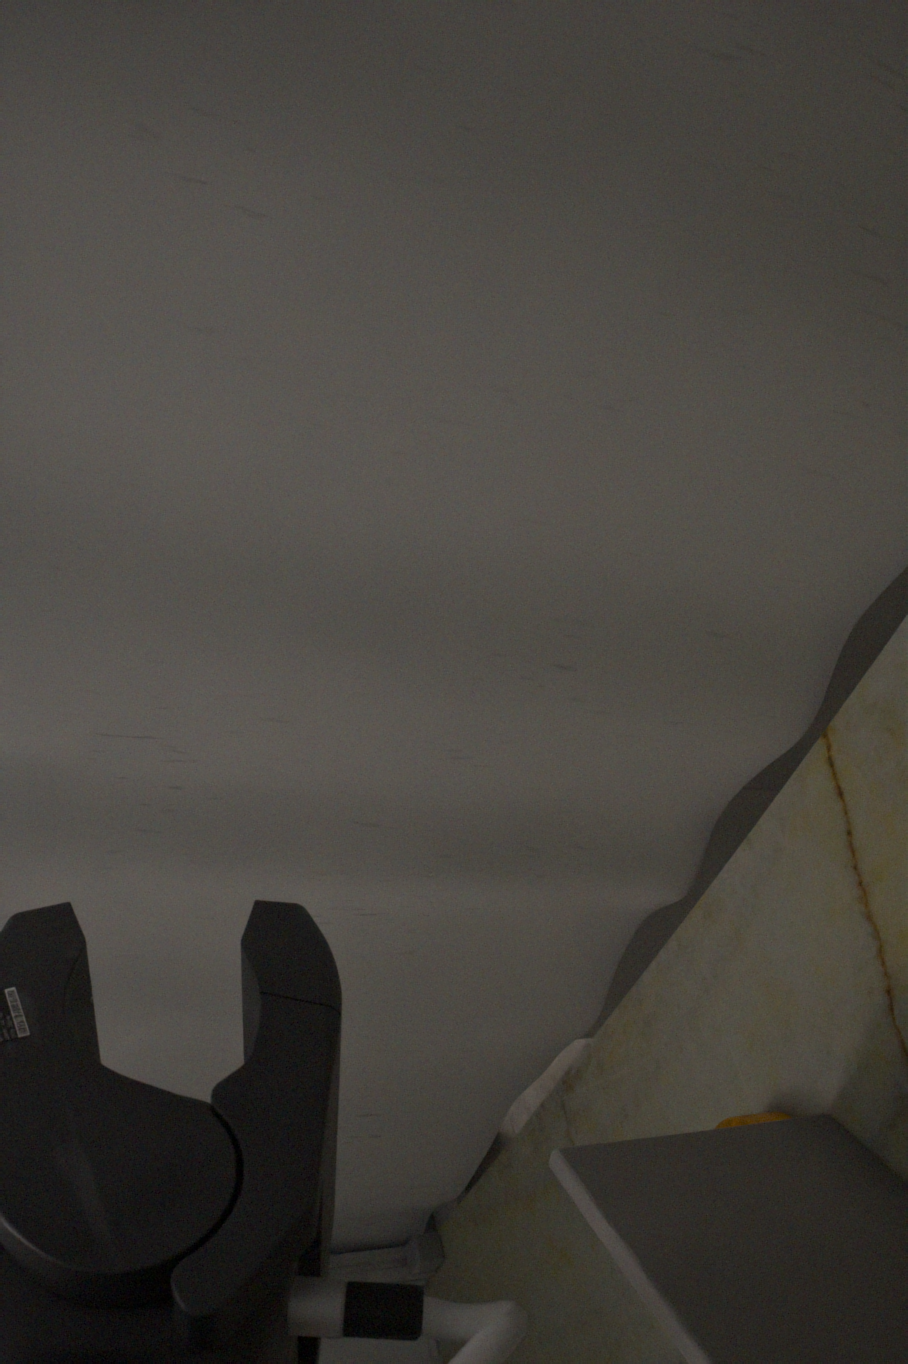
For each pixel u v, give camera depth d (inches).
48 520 16.15
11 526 16.00
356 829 22.77
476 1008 28.31
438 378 15.85
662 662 21.59
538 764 22.97
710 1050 25.65
